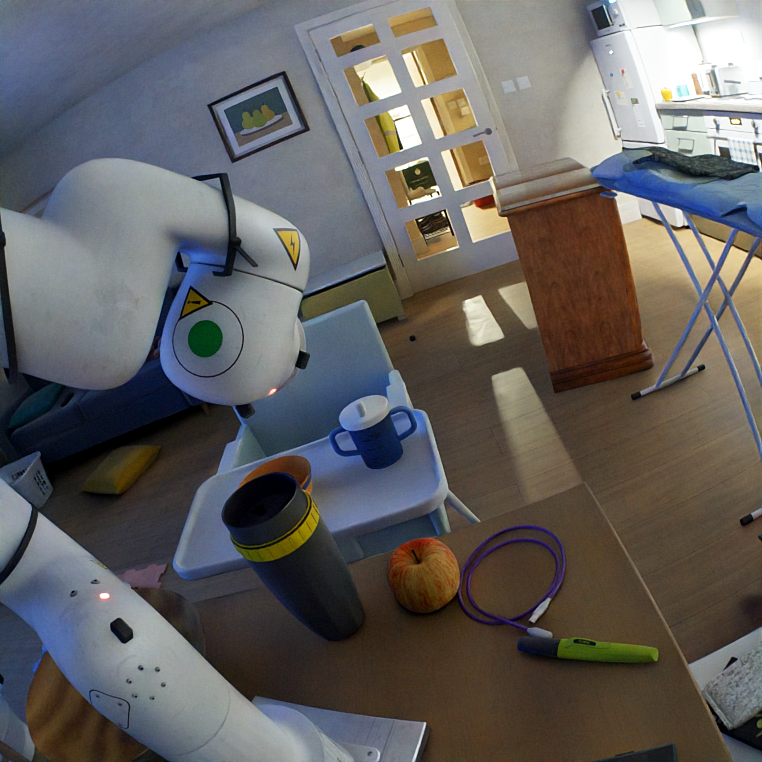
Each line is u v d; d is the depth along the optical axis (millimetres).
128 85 3038
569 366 2095
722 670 546
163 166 3328
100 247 225
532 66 3147
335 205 3541
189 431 3178
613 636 423
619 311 1942
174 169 3345
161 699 244
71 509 2826
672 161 1191
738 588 1038
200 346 289
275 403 1104
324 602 502
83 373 242
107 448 3473
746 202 903
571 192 1760
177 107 3154
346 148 3356
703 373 1830
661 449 1600
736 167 1117
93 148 3209
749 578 1043
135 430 3563
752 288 2188
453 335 2989
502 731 382
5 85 1949
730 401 1629
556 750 345
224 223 271
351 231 3626
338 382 1091
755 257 2440
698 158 1226
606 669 395
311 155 3381
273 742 315
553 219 1818
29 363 222
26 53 1756
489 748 371
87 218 220
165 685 246
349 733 416
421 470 752
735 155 2117
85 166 229
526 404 2145
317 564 486
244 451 1048
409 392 2601
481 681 439
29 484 2941
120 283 235
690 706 322
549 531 571
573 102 3263
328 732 423
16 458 3268
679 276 2596
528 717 385
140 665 238
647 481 1511
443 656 481
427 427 817
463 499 1796
